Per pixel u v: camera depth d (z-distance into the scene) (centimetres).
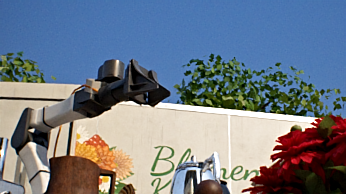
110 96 154.0
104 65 159.3
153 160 534.1
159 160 535.4
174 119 557.0
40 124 168.2
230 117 571.2
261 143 566.0
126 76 150.5
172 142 546.1
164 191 523.4
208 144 553.2
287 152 89.1
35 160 162.7
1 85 520.0
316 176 85.4
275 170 93.9
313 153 88.2
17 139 168.0
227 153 553.4
